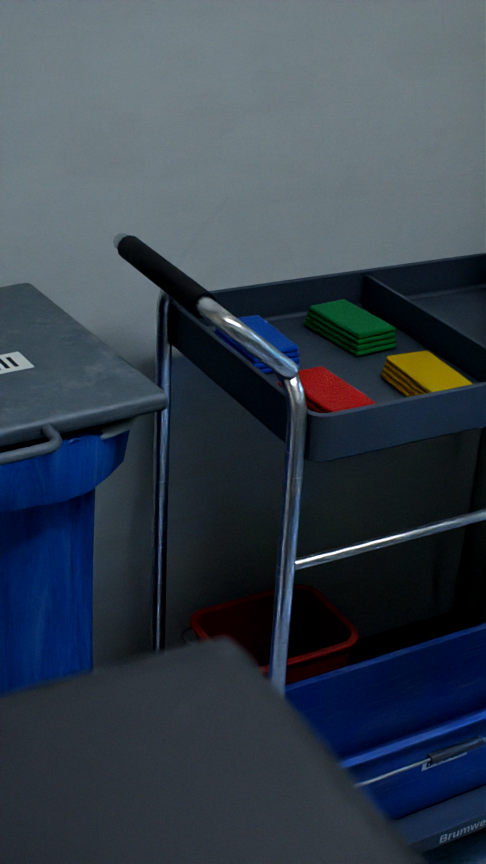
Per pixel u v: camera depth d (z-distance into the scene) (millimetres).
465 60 1823
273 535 2040
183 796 186
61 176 1577
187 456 1878
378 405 1377
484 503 2220
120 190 1629
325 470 2036
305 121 1728
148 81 1581
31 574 1333
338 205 1820
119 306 1704
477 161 1919
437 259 1824
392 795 1754
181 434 1854
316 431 1357
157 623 1834
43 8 1468
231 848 177
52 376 1306
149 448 1835
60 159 1566
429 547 2253
